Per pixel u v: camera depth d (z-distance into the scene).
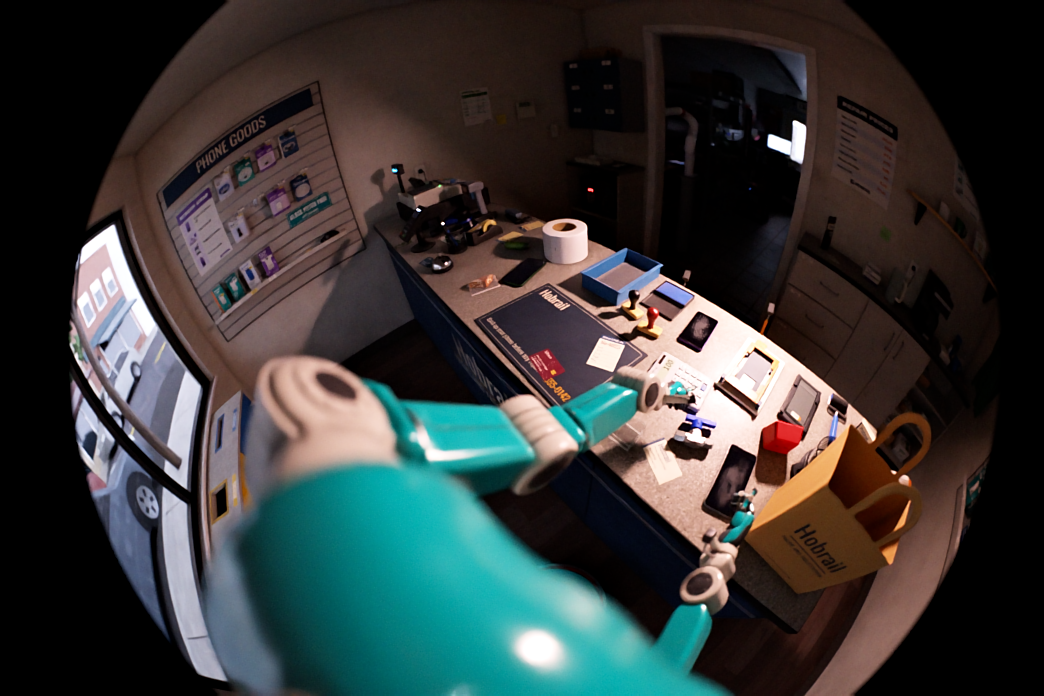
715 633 0.753
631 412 0.403
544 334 0.806
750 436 0.535
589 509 0.986
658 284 0.919
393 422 0.172
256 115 0.736
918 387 0.650
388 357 2.170
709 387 0.624
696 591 0.253
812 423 0.513
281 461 0.084
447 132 1.619
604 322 0.816
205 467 0.723
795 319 1.405
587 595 0.072
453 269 1.100
